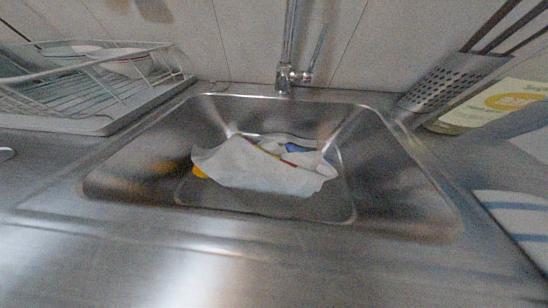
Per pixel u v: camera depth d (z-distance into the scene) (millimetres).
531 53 278
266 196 285
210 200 305
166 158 286
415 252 120
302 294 102
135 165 228
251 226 132
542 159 217
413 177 197
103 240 123
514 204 139
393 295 102
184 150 335
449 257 118
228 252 116
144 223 131
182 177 339
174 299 99
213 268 111
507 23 243
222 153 322
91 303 96
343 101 330
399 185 214
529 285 105
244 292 102
